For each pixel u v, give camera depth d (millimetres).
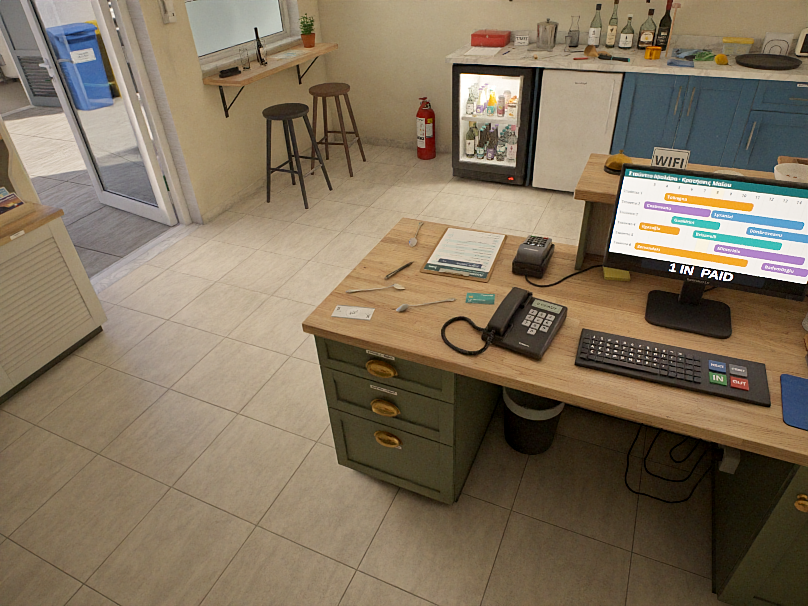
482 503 1891
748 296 1562
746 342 1400
